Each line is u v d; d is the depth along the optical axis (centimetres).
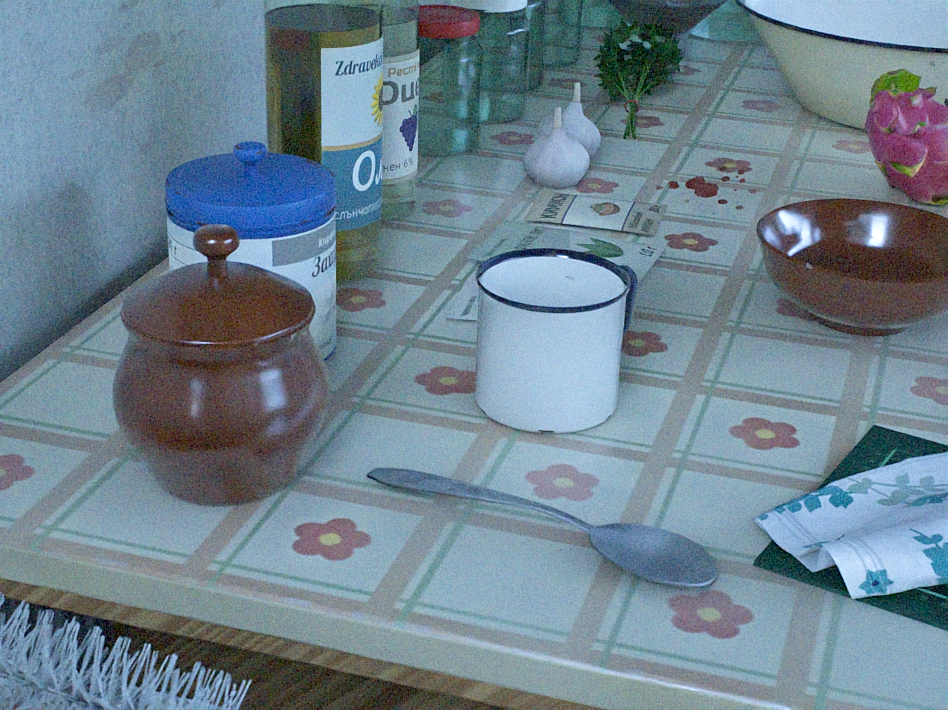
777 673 70.7
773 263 102.8
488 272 92.3
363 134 105.1
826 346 102.3
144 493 83.0
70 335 100.2
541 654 71.6
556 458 87.8
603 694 71.2
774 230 108.1
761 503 84.1
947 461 87.8
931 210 126.3
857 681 70.4
